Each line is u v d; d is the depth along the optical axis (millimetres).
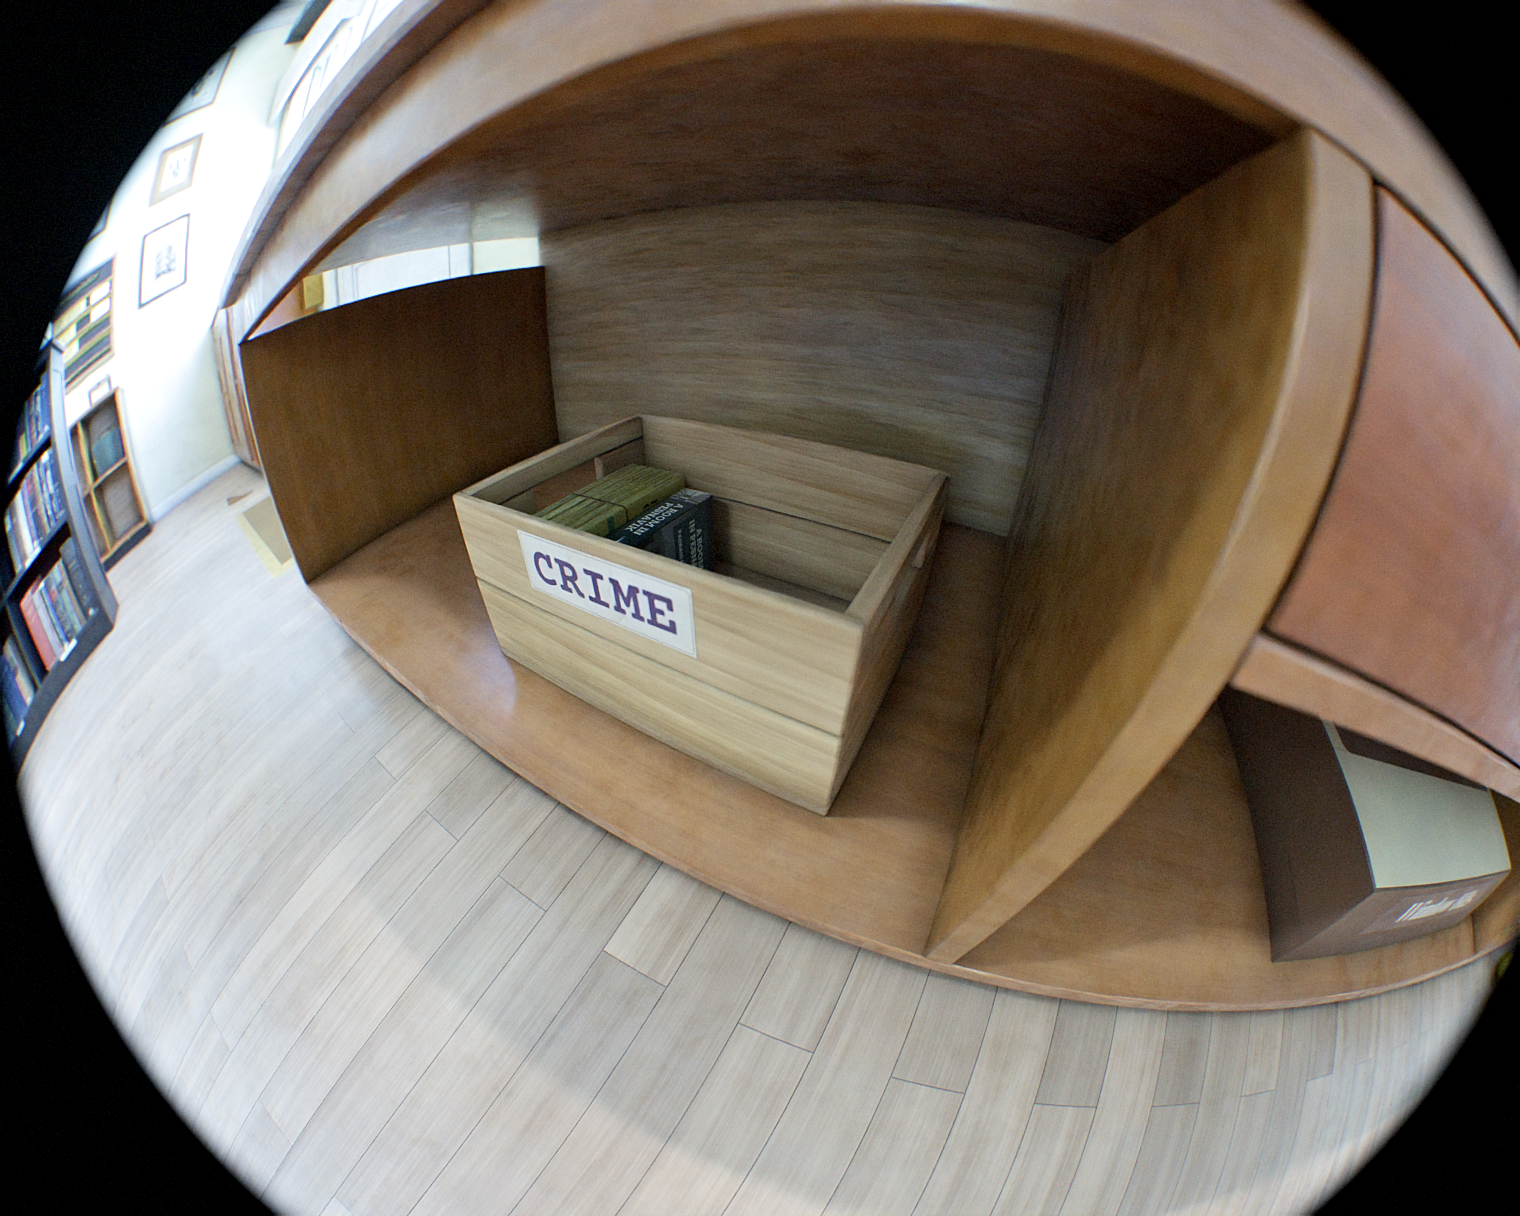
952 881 294
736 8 54
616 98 186
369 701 507
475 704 424
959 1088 246
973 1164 186
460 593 567
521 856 391
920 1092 247
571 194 447
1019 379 627
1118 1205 107
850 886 320
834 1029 295
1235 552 86
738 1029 292
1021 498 665
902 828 360
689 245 689
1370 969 137
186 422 1134
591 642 378
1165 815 354
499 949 312
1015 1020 290
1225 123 81
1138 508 160
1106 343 249
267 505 1045
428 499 768
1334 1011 164
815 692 293
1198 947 244
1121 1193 118
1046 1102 221
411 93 78
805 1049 281
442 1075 200
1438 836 125
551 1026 268
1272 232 53
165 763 291
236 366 939
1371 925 141
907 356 677
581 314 839
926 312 627
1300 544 77
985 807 290
